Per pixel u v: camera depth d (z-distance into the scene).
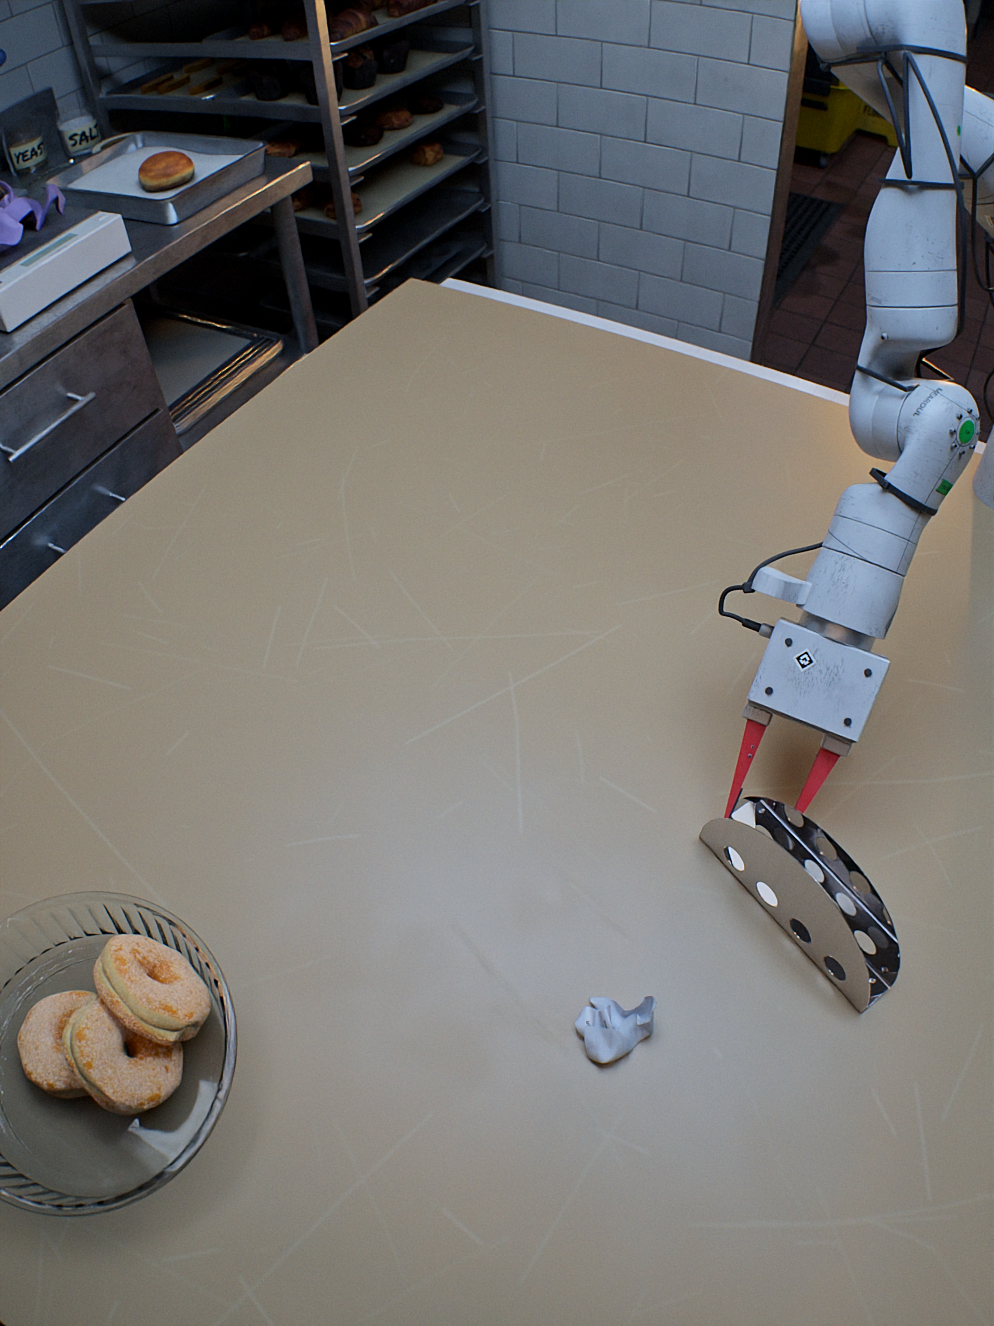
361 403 1.182
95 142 1.578
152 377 1.372
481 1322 0.526
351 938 0.719
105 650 0.924
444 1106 0.630
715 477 1.064
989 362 2.558
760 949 0.700
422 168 1.846
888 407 0.663
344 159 1.500
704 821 0.777
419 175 1.820
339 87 1.497
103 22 1.641
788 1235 0.554
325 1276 0.547
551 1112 0.625
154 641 0.930
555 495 1.051
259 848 0.774
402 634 0.925
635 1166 0.596
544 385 1.192
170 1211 0.575
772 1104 0.619
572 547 0.996
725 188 1.747
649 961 0.699
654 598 0.945
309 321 1.675
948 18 0.524
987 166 0.647
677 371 1.206
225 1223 0.571
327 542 1.015
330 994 0.689
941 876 0.730
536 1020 0.672
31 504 1.230
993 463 0.989
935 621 0.911
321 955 0.710
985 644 0.889
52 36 1.555
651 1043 0.656
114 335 1.248
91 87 1.614
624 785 0.804
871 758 0.810
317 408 1.179
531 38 1.698
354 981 0.696
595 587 0.957
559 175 1.913
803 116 3.350
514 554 0.992
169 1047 0.621
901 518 0.660
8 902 0.739
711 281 1.922
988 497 1.016
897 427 0.659
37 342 1.131
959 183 0.542
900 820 0.767
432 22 1.767
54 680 0.900
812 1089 0.624
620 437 1.117
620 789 0.802
